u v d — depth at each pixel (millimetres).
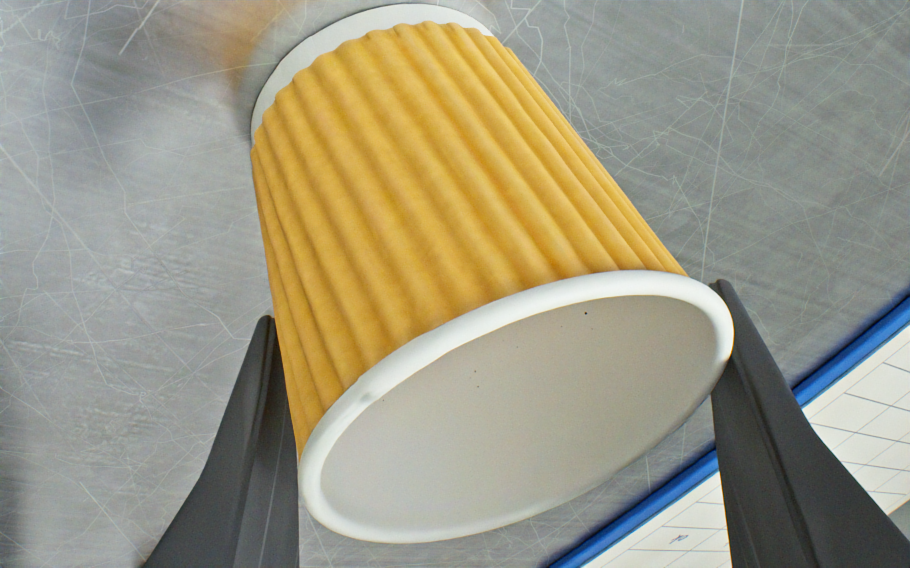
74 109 157
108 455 224
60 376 200
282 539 141
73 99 156
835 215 250
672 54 190
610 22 180
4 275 177
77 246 177
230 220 184
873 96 221
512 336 167
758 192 231
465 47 153
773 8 191
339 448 144
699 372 138
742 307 139
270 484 137
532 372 162
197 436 229
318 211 136
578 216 123
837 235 258
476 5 168
